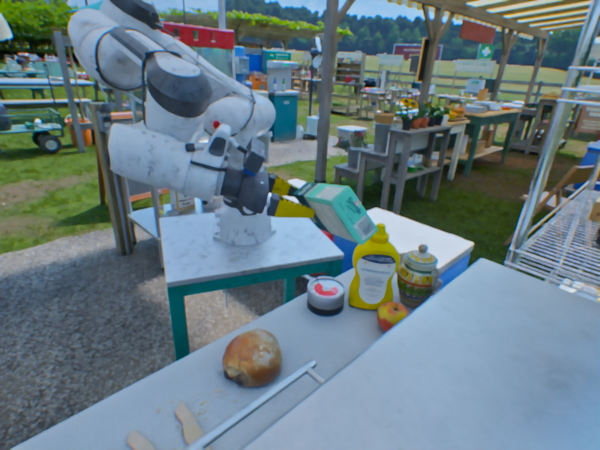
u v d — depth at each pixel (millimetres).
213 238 1036
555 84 13177
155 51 591
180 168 571
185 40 2180
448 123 4327
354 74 12972
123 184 2622
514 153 6963
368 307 774
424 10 4462
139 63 606
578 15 6389
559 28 7708
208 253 962
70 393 1589
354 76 12865
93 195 3732
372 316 761
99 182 3363
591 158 3289
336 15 3458
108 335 1921
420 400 434
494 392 452
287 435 384
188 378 588
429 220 3644
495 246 3185
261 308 2201
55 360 1750
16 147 5252
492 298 639
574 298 655
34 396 1567
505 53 6602
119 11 791
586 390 464
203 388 572
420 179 4389
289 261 949
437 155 4867
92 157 5015
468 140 5666
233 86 865
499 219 3779
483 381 467
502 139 8364
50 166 4451
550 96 6498
